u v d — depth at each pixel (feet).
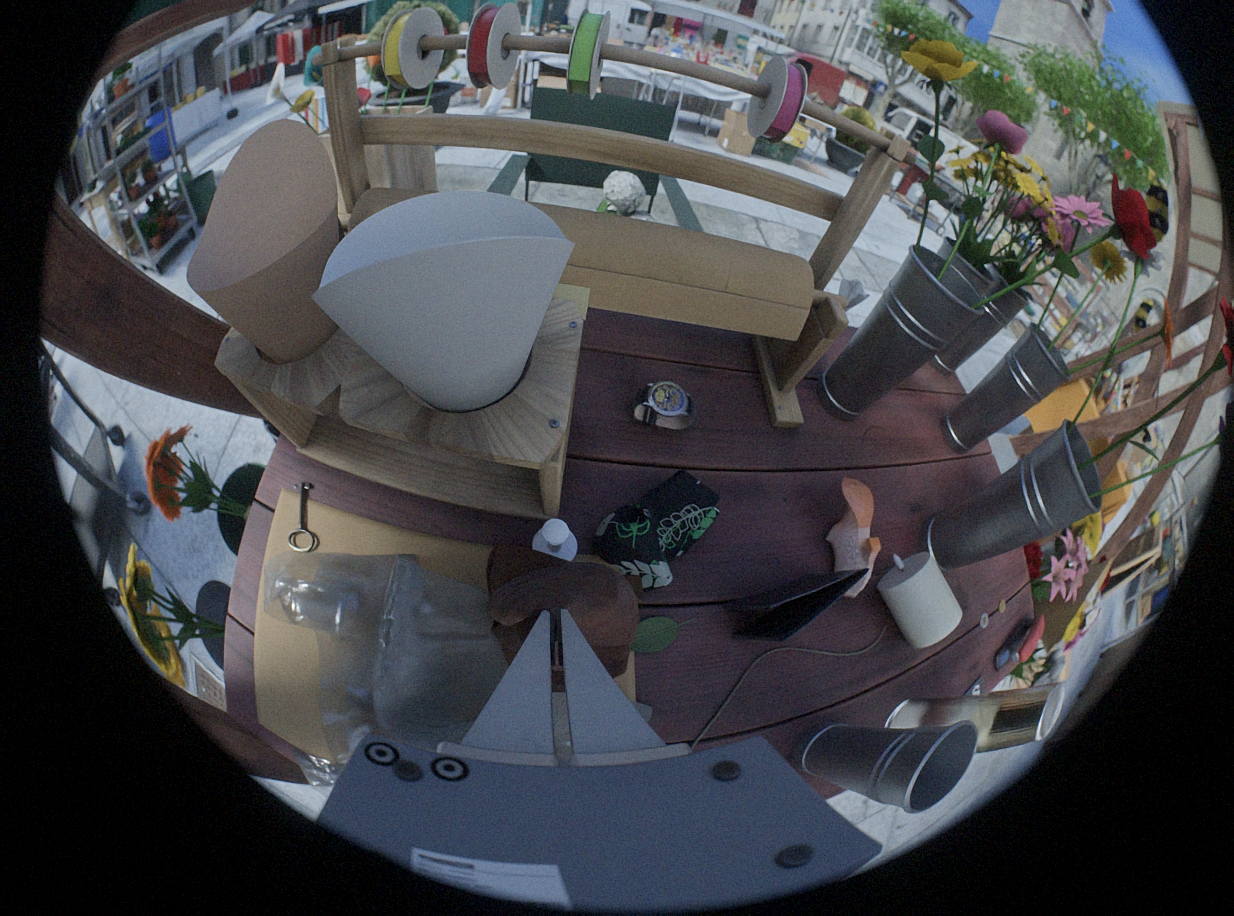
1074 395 2.731
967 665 0.582
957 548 0.855
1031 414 3.575
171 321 0.423
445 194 0.626
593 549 0.950
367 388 0.584
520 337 0.501
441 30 0.781
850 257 8.419
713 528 1.064
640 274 1.080
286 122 0.485
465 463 1.002
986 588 0.864
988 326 1.559
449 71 17.734
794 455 1.321
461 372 0.469
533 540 0.876
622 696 0.249
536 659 0.309
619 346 1.543
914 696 0.549
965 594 0.862
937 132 0.766
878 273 8.239
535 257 0.355
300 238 0.650
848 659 0.726
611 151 1.096
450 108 11.077
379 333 0.334
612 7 28.385
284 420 0.743
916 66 0.635
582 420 1.261
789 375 1.406
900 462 1.372
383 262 0.239
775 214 9.011
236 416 2.440
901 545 1.065
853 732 0.408
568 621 0.425
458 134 1.025
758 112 0.923
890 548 1.055
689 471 1.202
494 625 0.649
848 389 1.394
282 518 0.676
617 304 1.119
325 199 0.613
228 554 1.424
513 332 0.464
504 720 0.182
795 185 1.151
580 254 1.047
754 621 0.842
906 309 1.072
